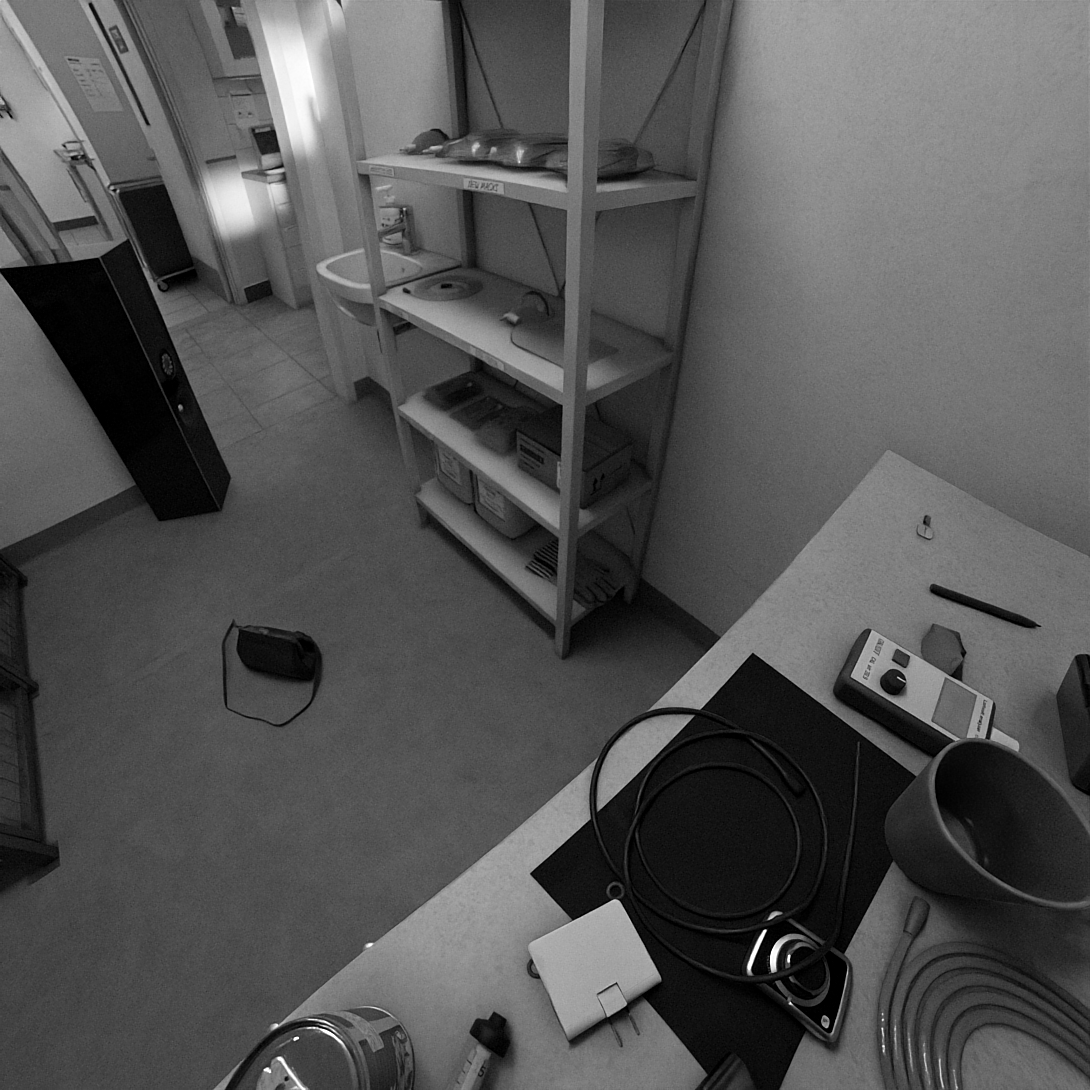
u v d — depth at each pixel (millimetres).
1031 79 497
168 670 1449
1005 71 506
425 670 1483
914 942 322
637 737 453
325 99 1586
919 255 648
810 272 788
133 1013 881
